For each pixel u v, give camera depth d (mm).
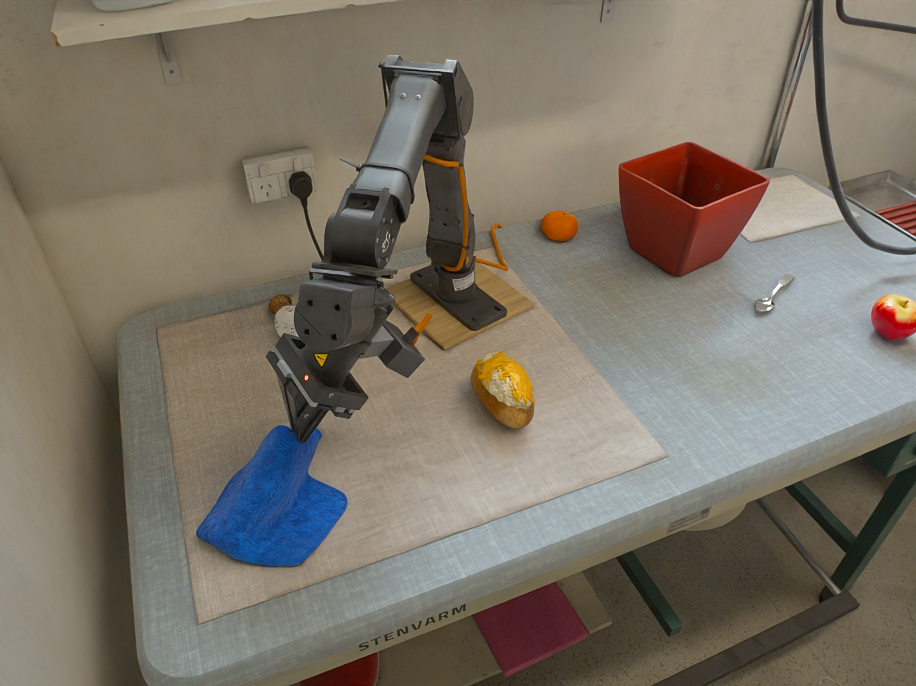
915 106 1728
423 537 836
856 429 967
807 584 1753
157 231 1166
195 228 1190
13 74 944
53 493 841
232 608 767
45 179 1045
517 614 1439
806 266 1268
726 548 1839
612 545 873
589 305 1184
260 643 737
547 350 1094
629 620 1690
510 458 929
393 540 833
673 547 1845
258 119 1119
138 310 1241
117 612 968
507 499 878
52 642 701
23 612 652
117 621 956
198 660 723
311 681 1269
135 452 943
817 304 1181
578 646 1642
